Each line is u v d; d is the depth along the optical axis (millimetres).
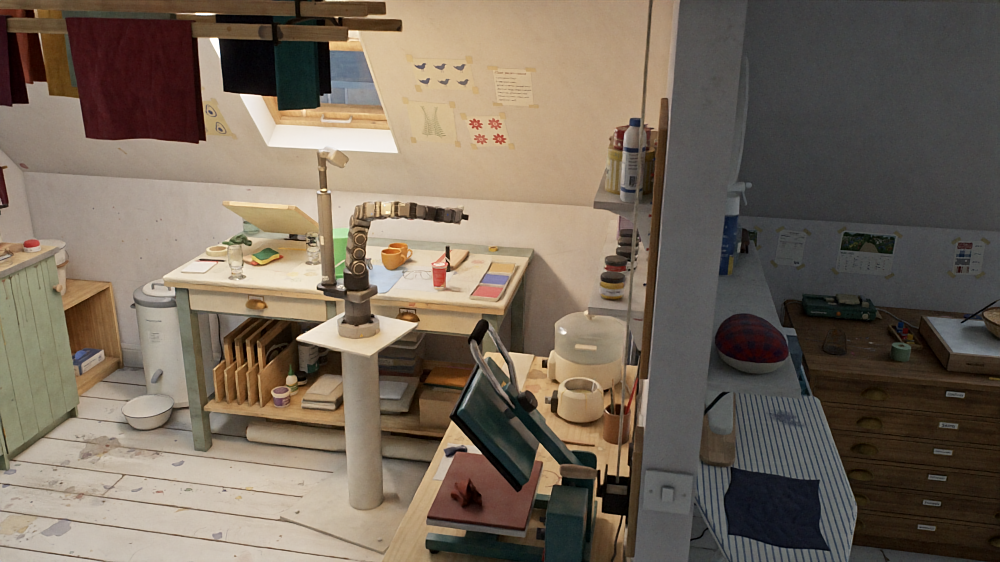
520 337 4170
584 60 3168
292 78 2053
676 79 1317
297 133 3968
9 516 3425
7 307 3660
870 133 3273
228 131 3897
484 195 4034
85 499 3544
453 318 3450
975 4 2695
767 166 3536
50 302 3922
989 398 2995
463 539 2038
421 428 3699
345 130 3945
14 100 1965
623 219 2643
